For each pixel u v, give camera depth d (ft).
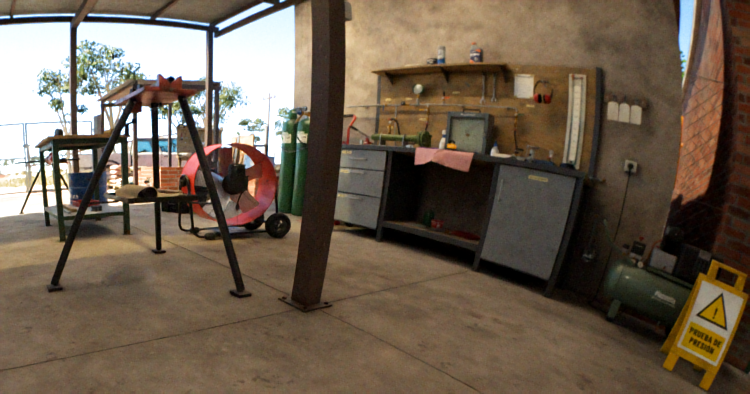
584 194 4.670
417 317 4.133
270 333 3.725
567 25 3.255
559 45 3.716
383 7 7.000
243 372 3.041
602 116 3.713
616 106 3.258
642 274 3.299
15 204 17.522
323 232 3.953
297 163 11.721
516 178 5.005
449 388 2.696
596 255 4.889
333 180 3.670
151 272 5.677
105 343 3.504
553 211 4.537
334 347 3.436
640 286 3.324
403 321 4.017
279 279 5.419
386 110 8.598
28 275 5.591
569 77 3.887
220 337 3.640
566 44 3.559
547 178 4.438
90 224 10.170
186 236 8.377
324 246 4.061
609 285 3.915
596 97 3.592
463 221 7.819
